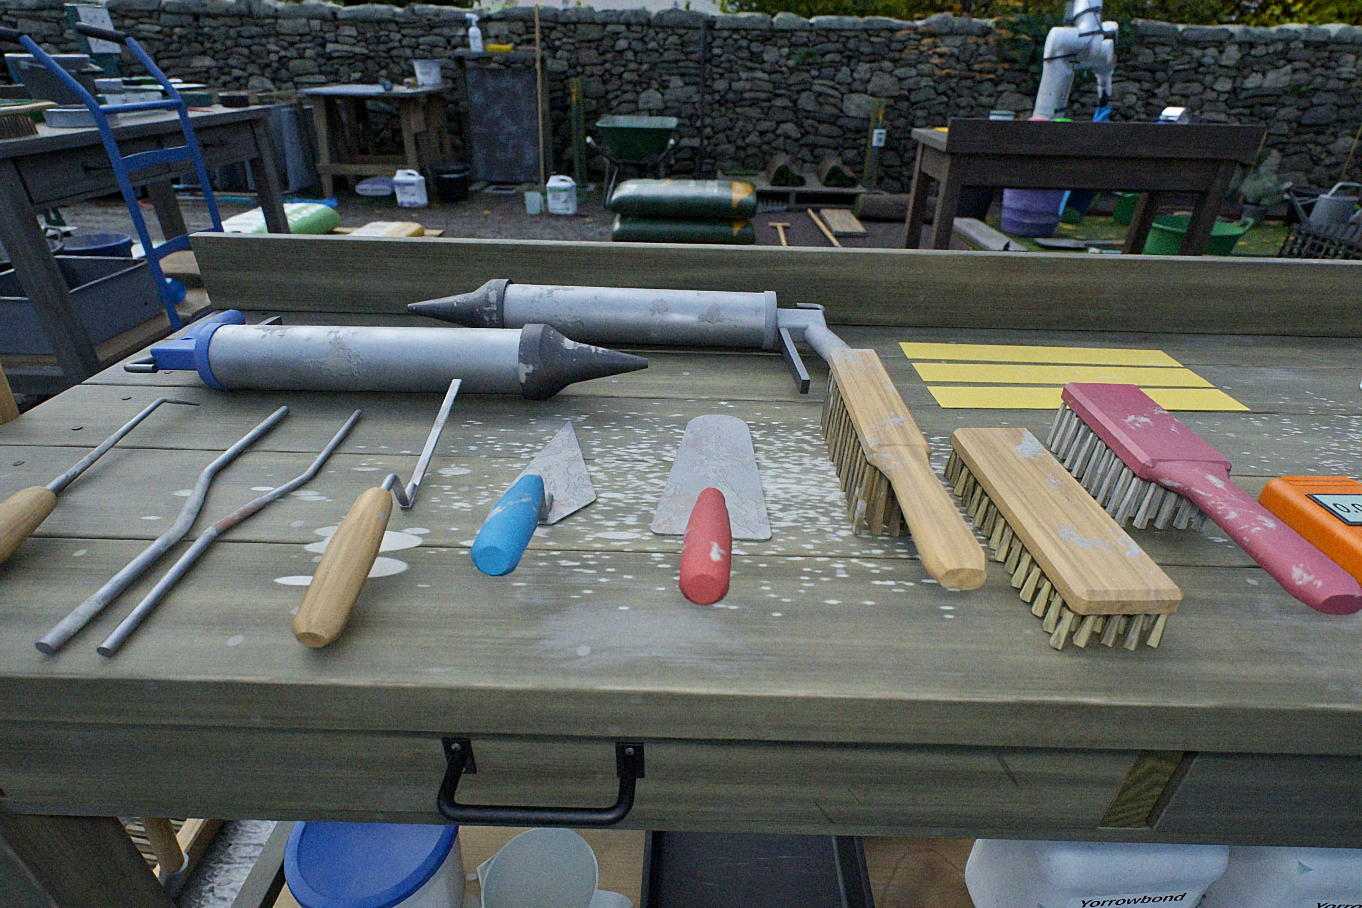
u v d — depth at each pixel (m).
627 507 0.503
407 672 0.367
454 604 0.413
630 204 3.147
